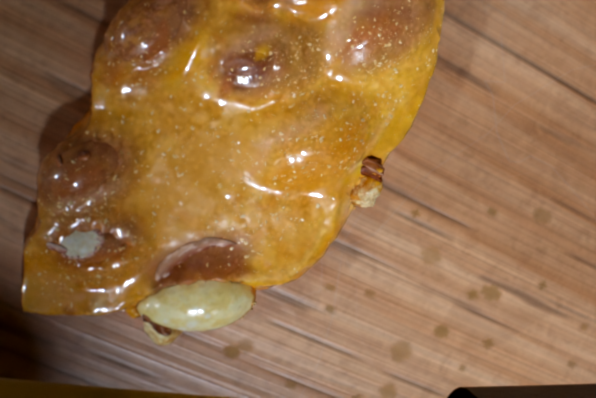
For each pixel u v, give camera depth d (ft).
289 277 0.538
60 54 0.490
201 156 0.508
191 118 0.502
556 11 0.587
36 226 0.491
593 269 0.636
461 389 0.192
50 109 0.494
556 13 0.588
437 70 0.568
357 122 0.528
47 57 0.488
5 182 0.493
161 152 0.499
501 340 0.623
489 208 0.600
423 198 0.582
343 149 0.525
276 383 0.574
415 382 0.607
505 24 0.577
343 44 0.514
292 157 0.515
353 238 0.572
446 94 0.573
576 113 0.607
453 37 0.567
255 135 0.513
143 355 0.540
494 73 0.582
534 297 0.625
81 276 0.494
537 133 0.600
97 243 0.489
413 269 0.590
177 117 0.499
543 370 0.639
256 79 0.501
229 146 0.512
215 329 0.553
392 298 0.589
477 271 0.606
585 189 0.621
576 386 0.194
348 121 0.524
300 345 0.574
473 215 0.597
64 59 0.491
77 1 0.487
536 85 0.593
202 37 0.491
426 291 0.596
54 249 0.485
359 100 0.530
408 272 0.589
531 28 0.584
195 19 0.484
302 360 0.576
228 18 0.494
